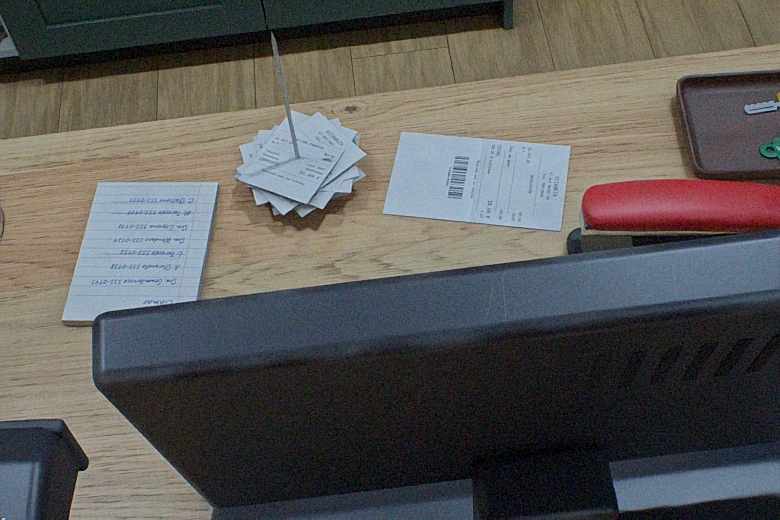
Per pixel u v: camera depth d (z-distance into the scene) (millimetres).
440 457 489
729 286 358
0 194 838
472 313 359
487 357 371
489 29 2211
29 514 505
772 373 424
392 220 795
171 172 837
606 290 360
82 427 718
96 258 787
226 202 816
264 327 362
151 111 2156
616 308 357
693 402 450
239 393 377
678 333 369
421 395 402
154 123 868
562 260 366
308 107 864
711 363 404
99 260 786
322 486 515
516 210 789
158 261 781
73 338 758
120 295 767
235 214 809
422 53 2188
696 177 795
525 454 499
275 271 777
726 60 858
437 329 358
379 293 364
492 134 834
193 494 685
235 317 364
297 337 360
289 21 2113
